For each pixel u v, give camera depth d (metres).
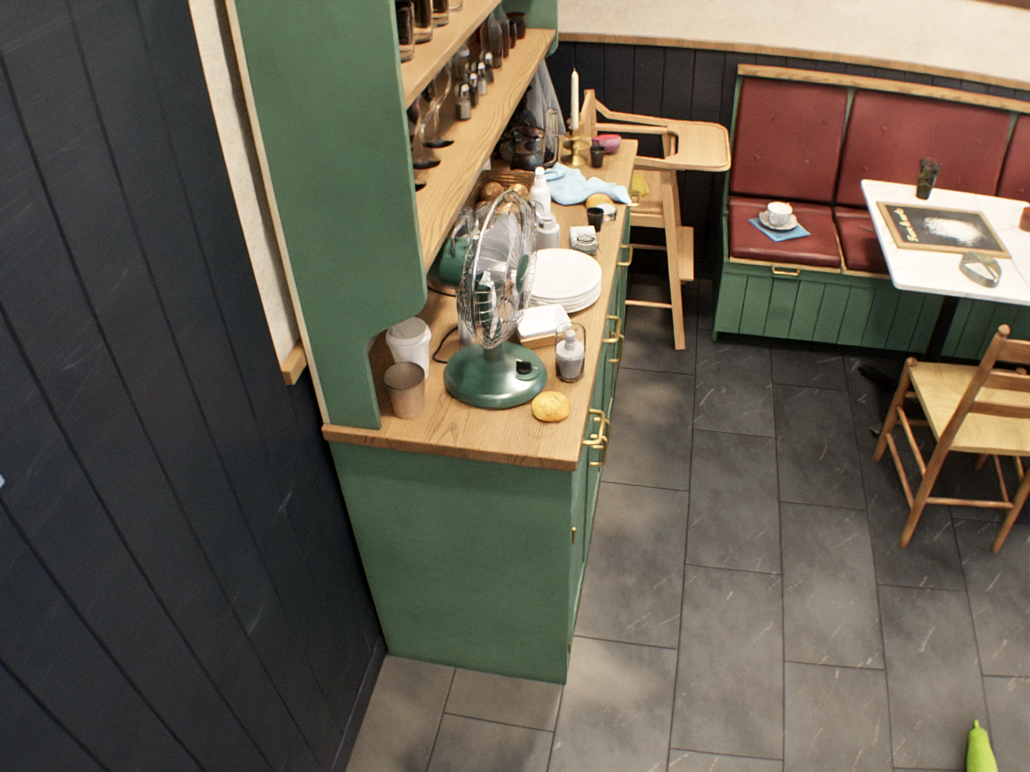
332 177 1.180
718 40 2.807
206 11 1.024
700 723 1.945
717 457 2.671
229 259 1.170
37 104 0.732
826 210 3.029
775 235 2.867
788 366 3.022
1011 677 1.941
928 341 2.901
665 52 2.880
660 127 2.958
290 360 1.415
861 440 2.697
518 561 1.721
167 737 1.088
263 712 1.415
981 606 2.133
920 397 2.230
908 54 2.665
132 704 0.999
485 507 1.620
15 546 0.771
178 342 1.061
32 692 0.799
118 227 0.901
